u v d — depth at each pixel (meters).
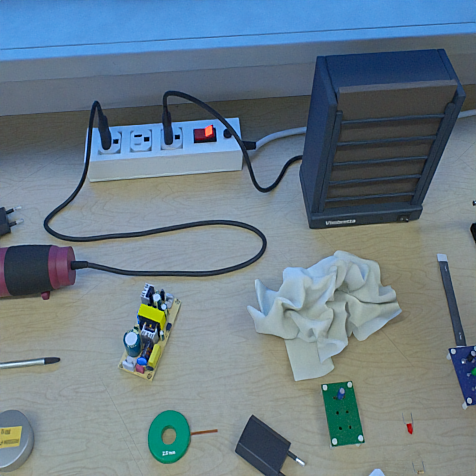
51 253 0.532
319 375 0.510
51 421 0.488
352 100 0.491
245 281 0.575
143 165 0.636
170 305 0.549
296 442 0.482
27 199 0.632
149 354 0.513
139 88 0.706
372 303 0.550
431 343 0.539
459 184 0.659
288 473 0.467
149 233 0.603
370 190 0.590
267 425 0.481
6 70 0.638
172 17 0.683
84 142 0.686
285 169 0.661
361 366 0.524
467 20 0.692
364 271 0.541
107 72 0.656
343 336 0.514
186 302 0.559
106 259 0.587
